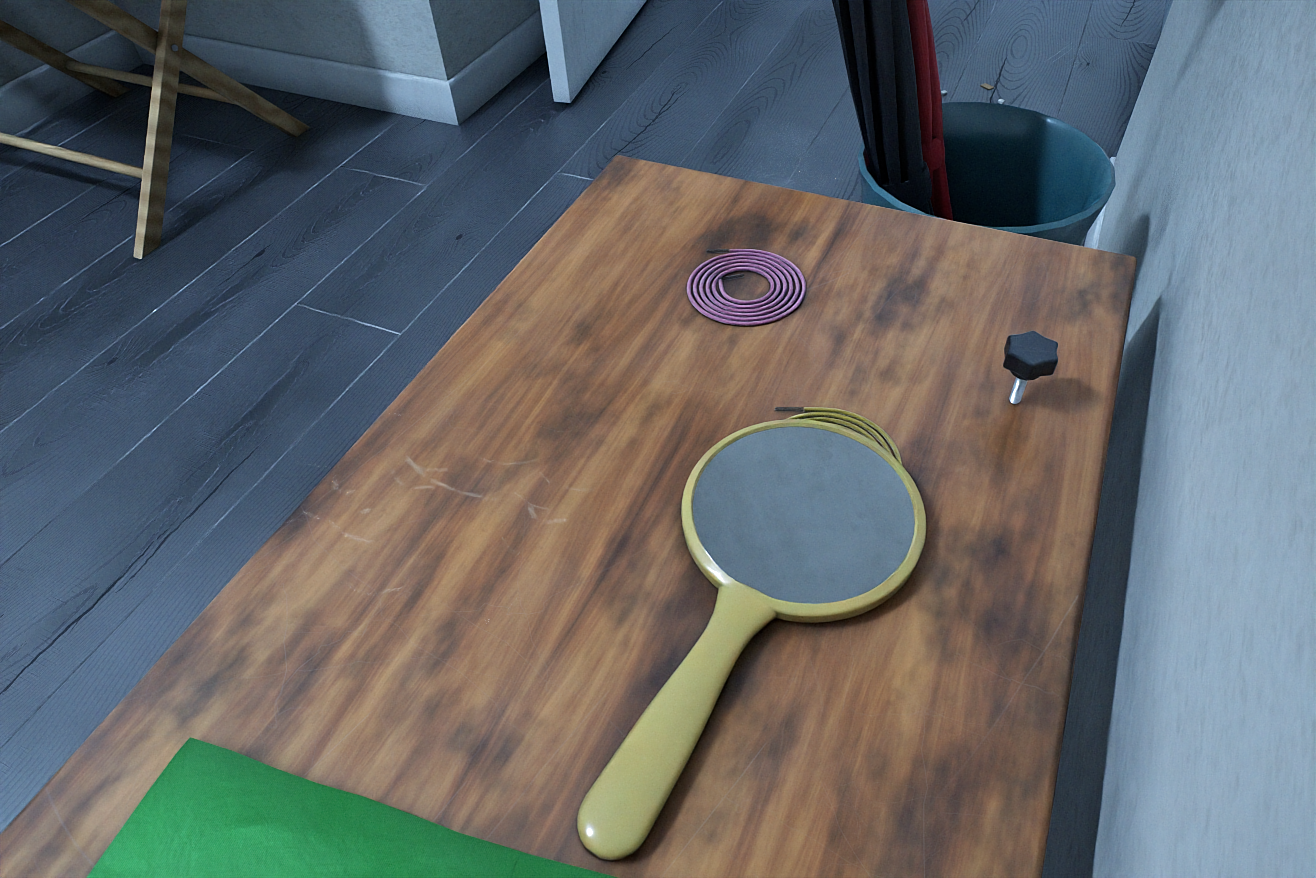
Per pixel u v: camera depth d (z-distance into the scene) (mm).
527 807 338
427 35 1550
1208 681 283
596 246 586
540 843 329
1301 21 424
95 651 922
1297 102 387
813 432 446
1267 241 368
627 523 429
